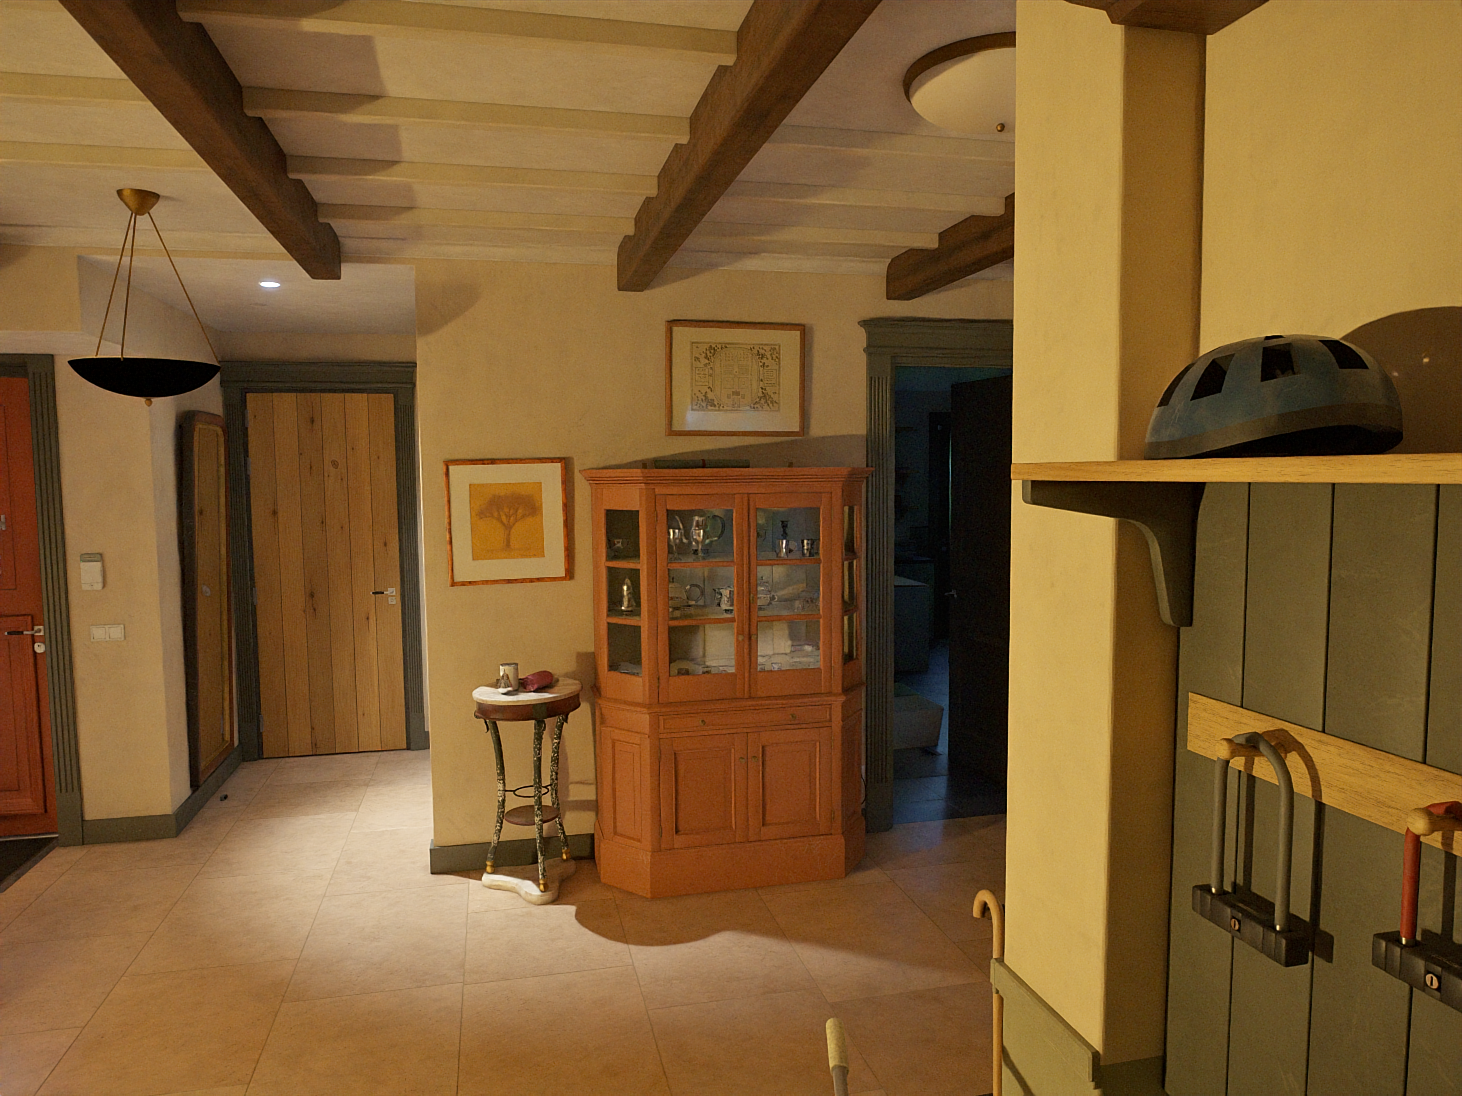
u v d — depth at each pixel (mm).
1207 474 941
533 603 4545
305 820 5232
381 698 6519
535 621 4553
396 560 6474
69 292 4017
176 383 3489
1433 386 1007
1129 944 1403
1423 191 1011
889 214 3925
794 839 4377
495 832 4385
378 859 4691
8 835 4990
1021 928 1614
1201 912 1259
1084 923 1437
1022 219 1550
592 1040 3169
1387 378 924
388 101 2647
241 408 6191
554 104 2723
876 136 2965
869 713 4939
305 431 6287
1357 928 1094
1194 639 1344
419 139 2992
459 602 4469
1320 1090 1149
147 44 1909
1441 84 986
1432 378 1008
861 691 4630
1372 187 1070
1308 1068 1167
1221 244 1297
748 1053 3091
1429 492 996
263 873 4529
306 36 2277
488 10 2154
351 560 6410
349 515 6386
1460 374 978
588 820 4681
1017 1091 1638
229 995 3454
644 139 2845
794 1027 3235
